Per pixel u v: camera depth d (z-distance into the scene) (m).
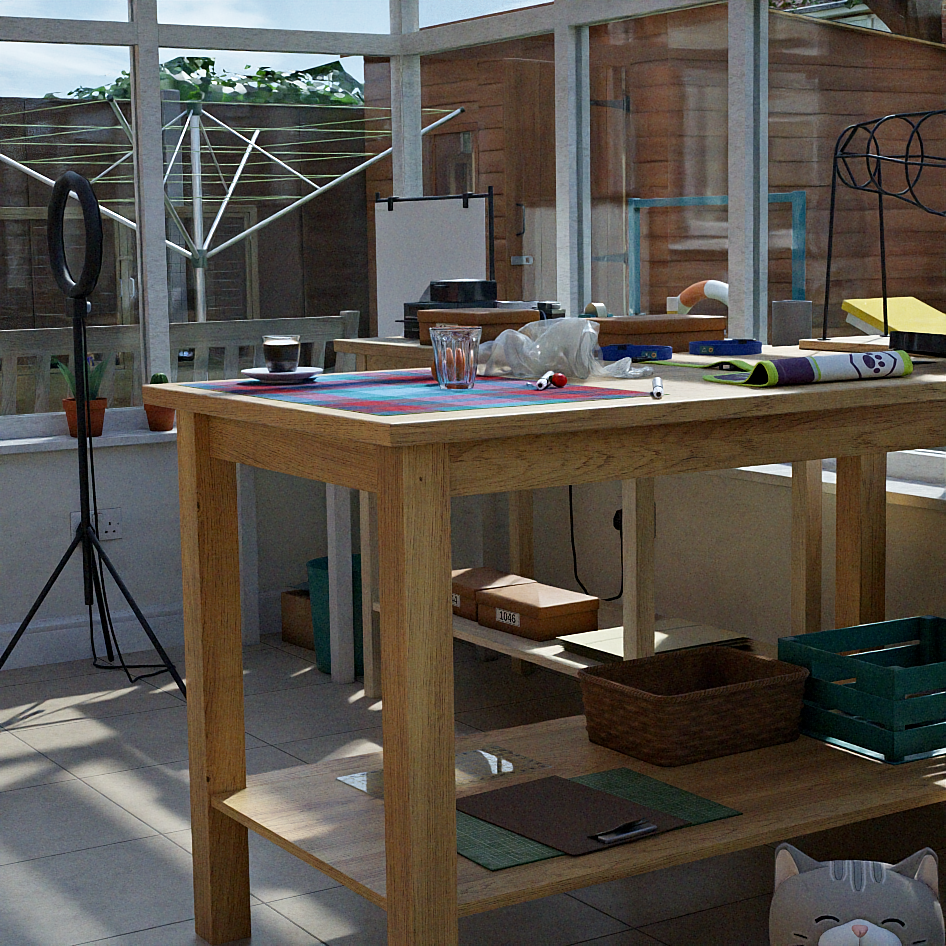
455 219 4.973
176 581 5.232
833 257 9.604
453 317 4.123
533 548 4.810
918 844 3.450
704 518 4.335
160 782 3.925
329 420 2.432
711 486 4.304
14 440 5.017
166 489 5.190
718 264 9.204
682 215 9.057
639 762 3.124
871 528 3.693
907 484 3.869
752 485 4.180
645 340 3.604
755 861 3.372
